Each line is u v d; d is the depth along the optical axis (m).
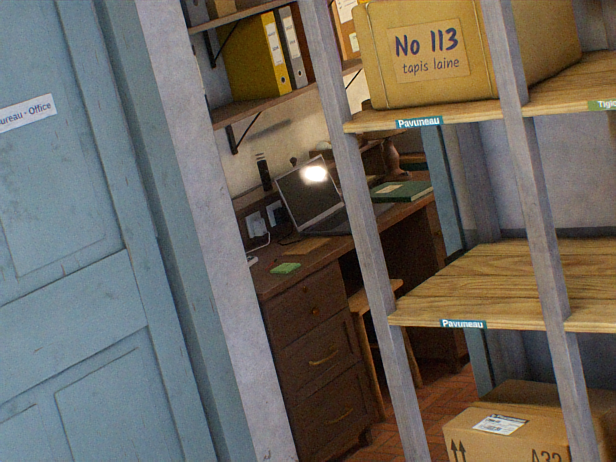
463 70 2.410
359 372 4.552
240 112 4.635
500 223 2.992
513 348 3.032
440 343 5.080
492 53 2.267
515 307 2.507
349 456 4.588
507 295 2.588
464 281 2.741
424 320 2.576
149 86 3.672
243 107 4.742
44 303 3.411
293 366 4.286
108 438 3.577
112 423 3.589
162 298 3.724
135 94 3.629
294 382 4.288
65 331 3.462
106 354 3.583
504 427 2.690
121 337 3.608
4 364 3.315
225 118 4.578
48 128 3.437
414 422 2.701
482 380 3.181
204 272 3.826
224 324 3.959
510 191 2.944
